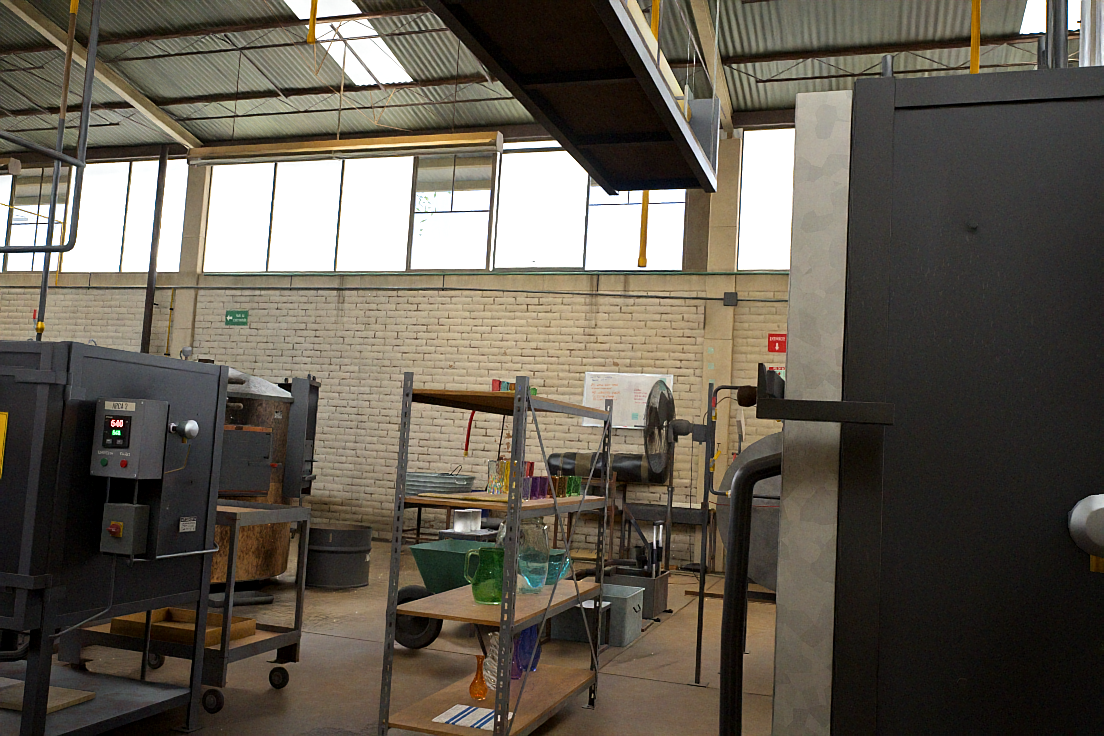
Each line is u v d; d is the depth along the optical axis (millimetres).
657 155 3148
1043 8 8218
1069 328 1175
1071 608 1144
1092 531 1029
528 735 3858
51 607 3013
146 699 3521
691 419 10143
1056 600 1150
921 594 1198
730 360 10022
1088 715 1127
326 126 11743
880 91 1271
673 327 10304
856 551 1223
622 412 10375
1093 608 1137
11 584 2947
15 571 2958
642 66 2331
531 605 3668
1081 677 1134
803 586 1246
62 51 10855
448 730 3331
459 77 10349
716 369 10057
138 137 12657
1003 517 1177
